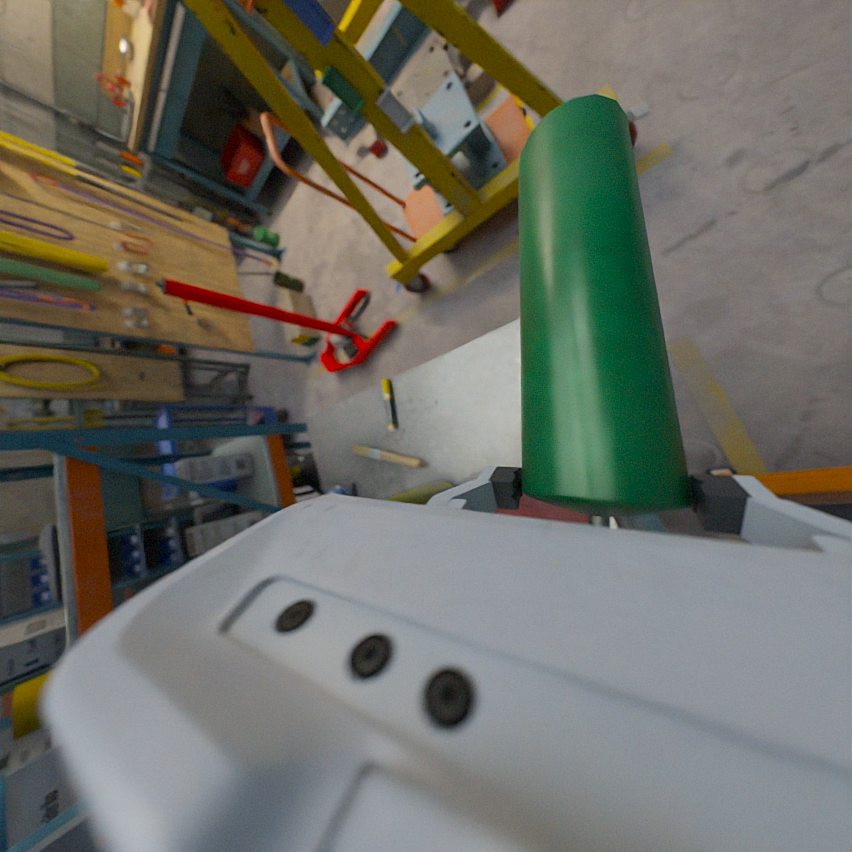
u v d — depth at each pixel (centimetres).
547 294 11.9
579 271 11.2
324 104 211.0
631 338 10.0
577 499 9.1
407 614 5.4
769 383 86.1
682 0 93.4
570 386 10.2
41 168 155.3
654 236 100.6
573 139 13.2
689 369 96.8
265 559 7.7
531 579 5.7
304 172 231.2
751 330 87.8
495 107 133.0
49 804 44.3
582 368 10.2
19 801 42.8
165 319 171.1
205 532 69.8
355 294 186.9
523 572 5.8
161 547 374.1
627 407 9.3
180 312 178.6
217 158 254.4
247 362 316.2
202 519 85.7
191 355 445.2
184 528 409.6
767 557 5.3
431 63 132.9
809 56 78.8
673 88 95.8
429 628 5.2
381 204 180.6
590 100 13.7
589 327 10.4
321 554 7.5
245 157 223.7
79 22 171.9
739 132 87.3
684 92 94.2
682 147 95.2
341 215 205.3
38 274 132.6
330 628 5.6
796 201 81.3
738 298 89.1
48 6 164.6
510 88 76.7
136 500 211.2
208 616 6.0
